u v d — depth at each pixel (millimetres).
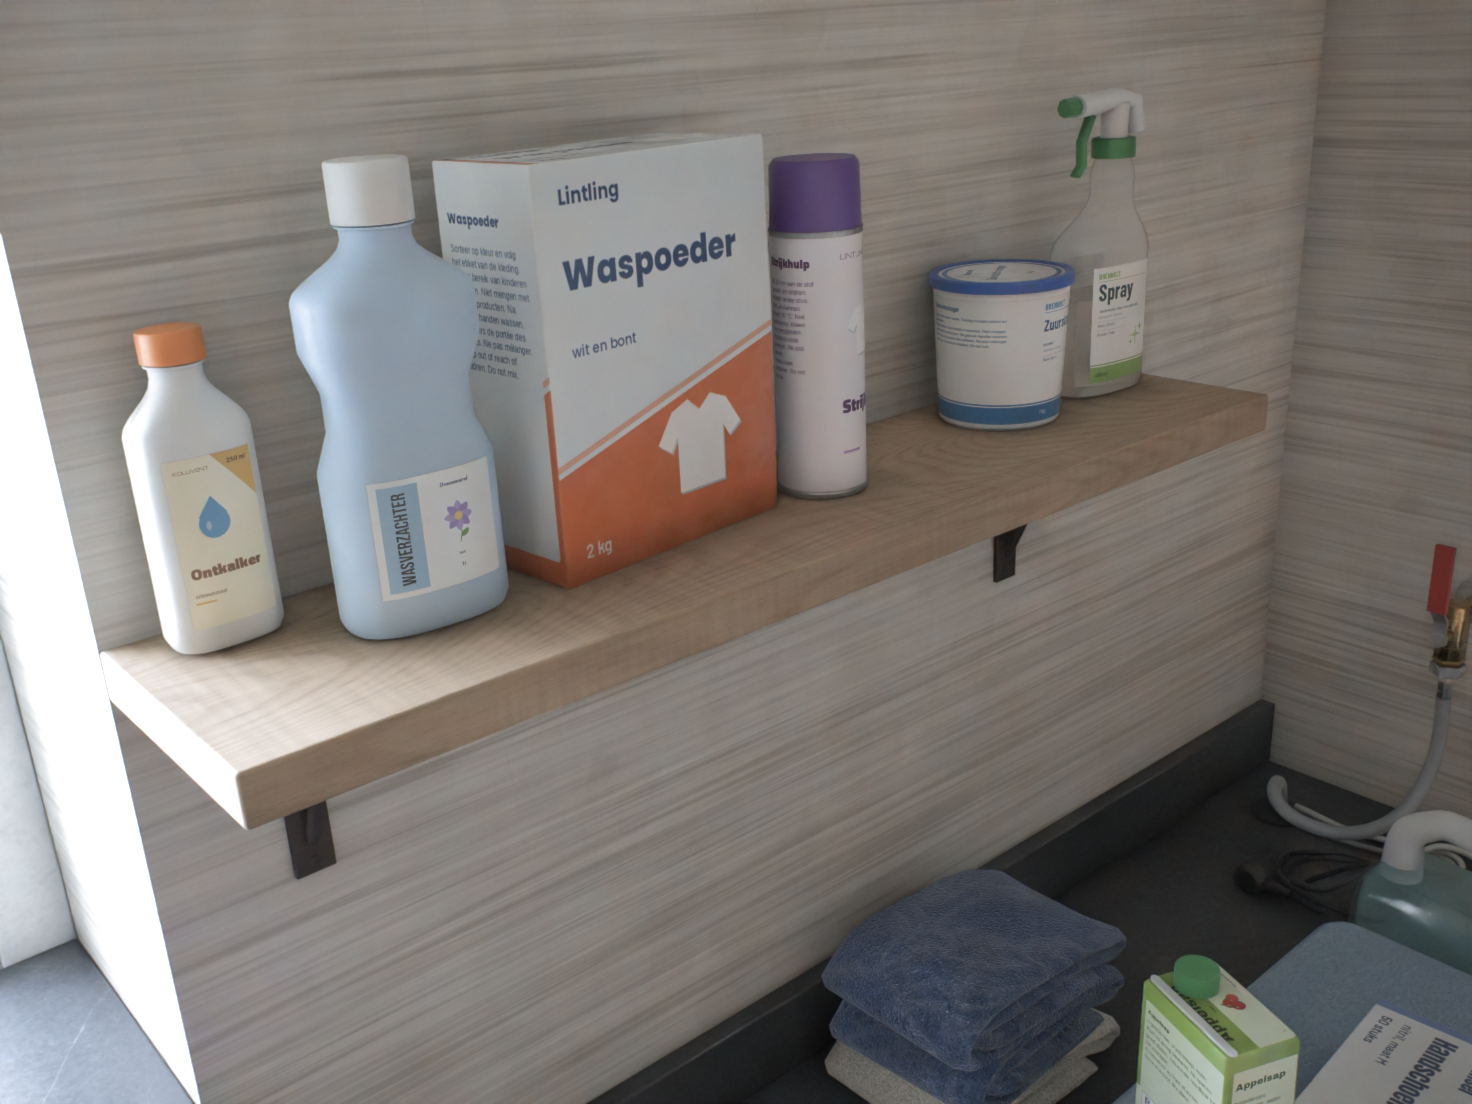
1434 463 1506
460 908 1020
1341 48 1466
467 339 774
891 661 1269
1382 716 1631
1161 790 1604
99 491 786
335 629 818
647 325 856
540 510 853
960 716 1356
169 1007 916
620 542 879
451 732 735
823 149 1069
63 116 730
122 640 815
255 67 785
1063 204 1270
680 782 1134
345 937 963
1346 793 1684
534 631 801
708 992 1217
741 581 856
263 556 798
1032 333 1097
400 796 964
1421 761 1609
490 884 1033
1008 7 1162
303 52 800
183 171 774
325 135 820
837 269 937
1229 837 1608
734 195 887
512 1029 1081
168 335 739
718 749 1153
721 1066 1221
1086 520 1414
